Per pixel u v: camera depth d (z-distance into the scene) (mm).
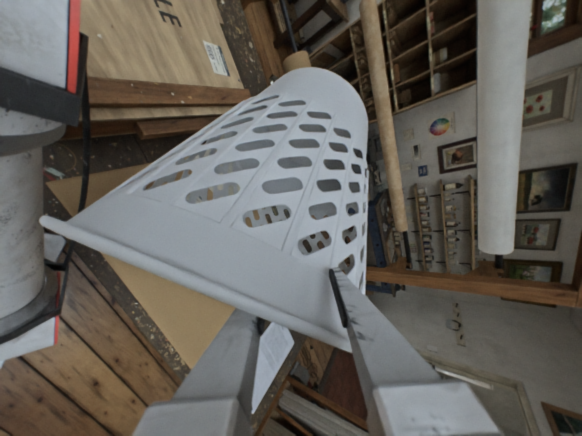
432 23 1702
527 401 1914
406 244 1046
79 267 963
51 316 269
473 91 2005
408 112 2363
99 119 350
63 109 112
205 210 97
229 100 556
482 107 663
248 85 799
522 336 2402
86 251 405
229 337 71
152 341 485
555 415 1785
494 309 2794
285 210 934
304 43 2529
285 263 96
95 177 423
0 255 173
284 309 86
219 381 57
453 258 2691
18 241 178
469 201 2381
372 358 59
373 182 2607
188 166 119
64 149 391
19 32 86
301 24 2068
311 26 2500
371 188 2507
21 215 166
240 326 75
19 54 91
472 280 824
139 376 1121
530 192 2105
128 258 71
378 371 56
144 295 477
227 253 87
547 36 1720
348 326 77
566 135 1824
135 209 95
